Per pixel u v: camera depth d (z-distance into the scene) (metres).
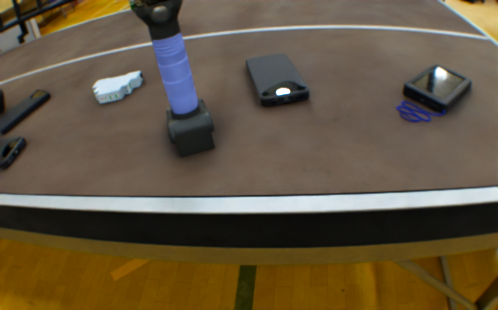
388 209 0.287
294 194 0.318
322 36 0.608
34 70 0.801
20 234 0.484
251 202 0.316
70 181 0.382
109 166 0.392
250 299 1.063
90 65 0.695
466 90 0.402
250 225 0.322
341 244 0.330
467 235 0.304
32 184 0.391
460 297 0.513
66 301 1.114
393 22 0.652
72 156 0.423
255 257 0.417
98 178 0.378
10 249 1.345
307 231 0.320
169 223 0.336
